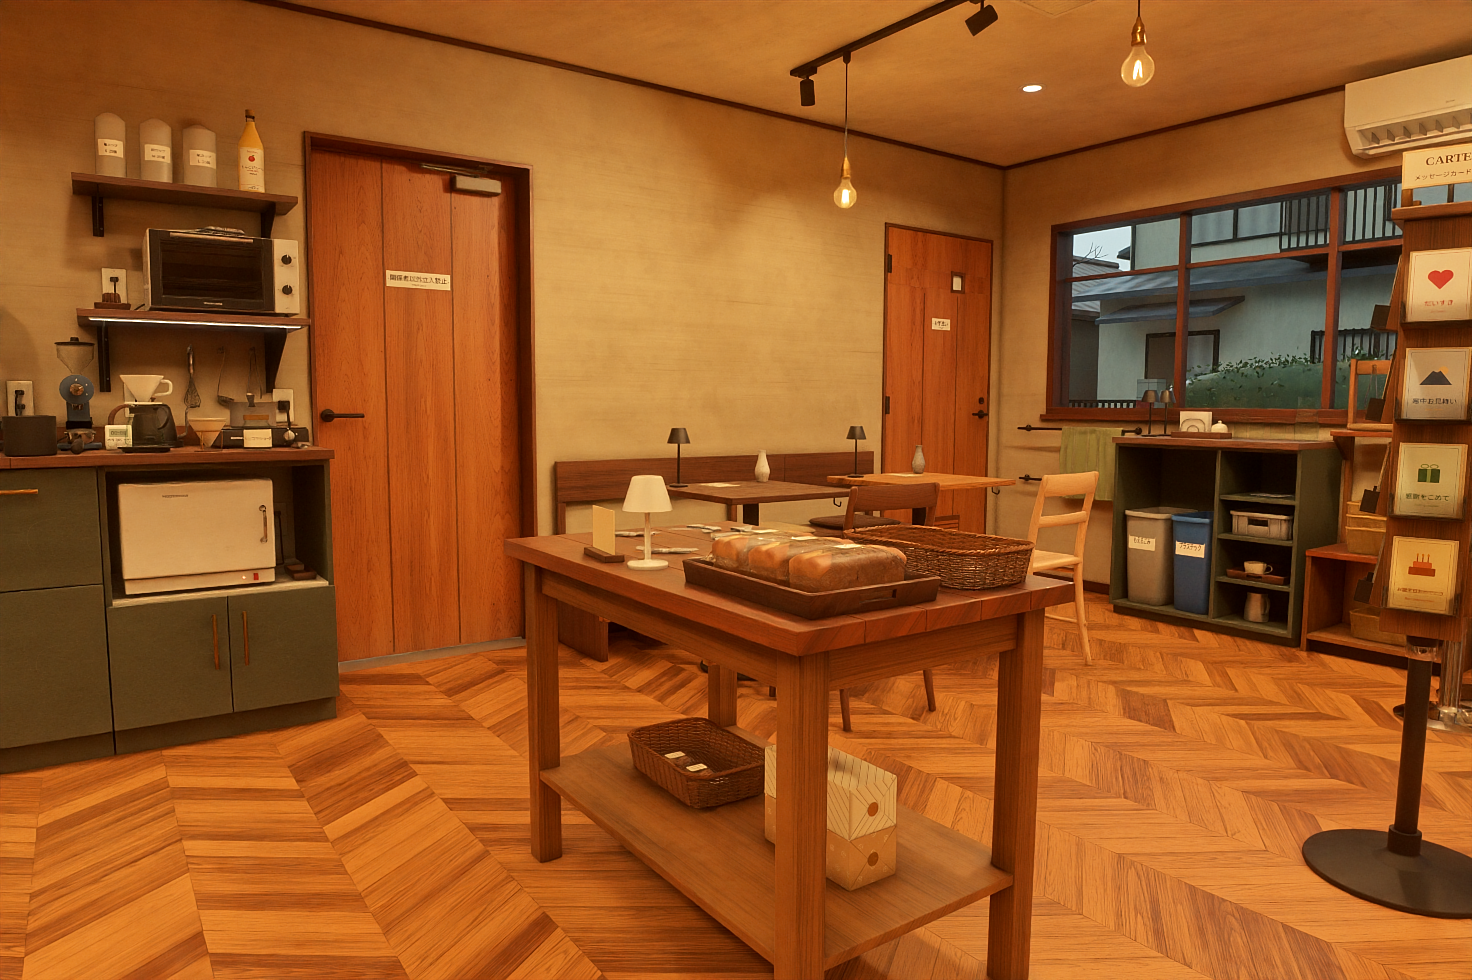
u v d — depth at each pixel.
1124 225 5.119
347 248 3.619
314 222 3.541
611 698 3.320
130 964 1.689
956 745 2.866
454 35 3.629
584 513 4.168
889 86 4.212
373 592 3.779
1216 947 1.770
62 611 2.567
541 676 2.077
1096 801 2.450
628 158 4.159
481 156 3.773
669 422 4.389
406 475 3.821
